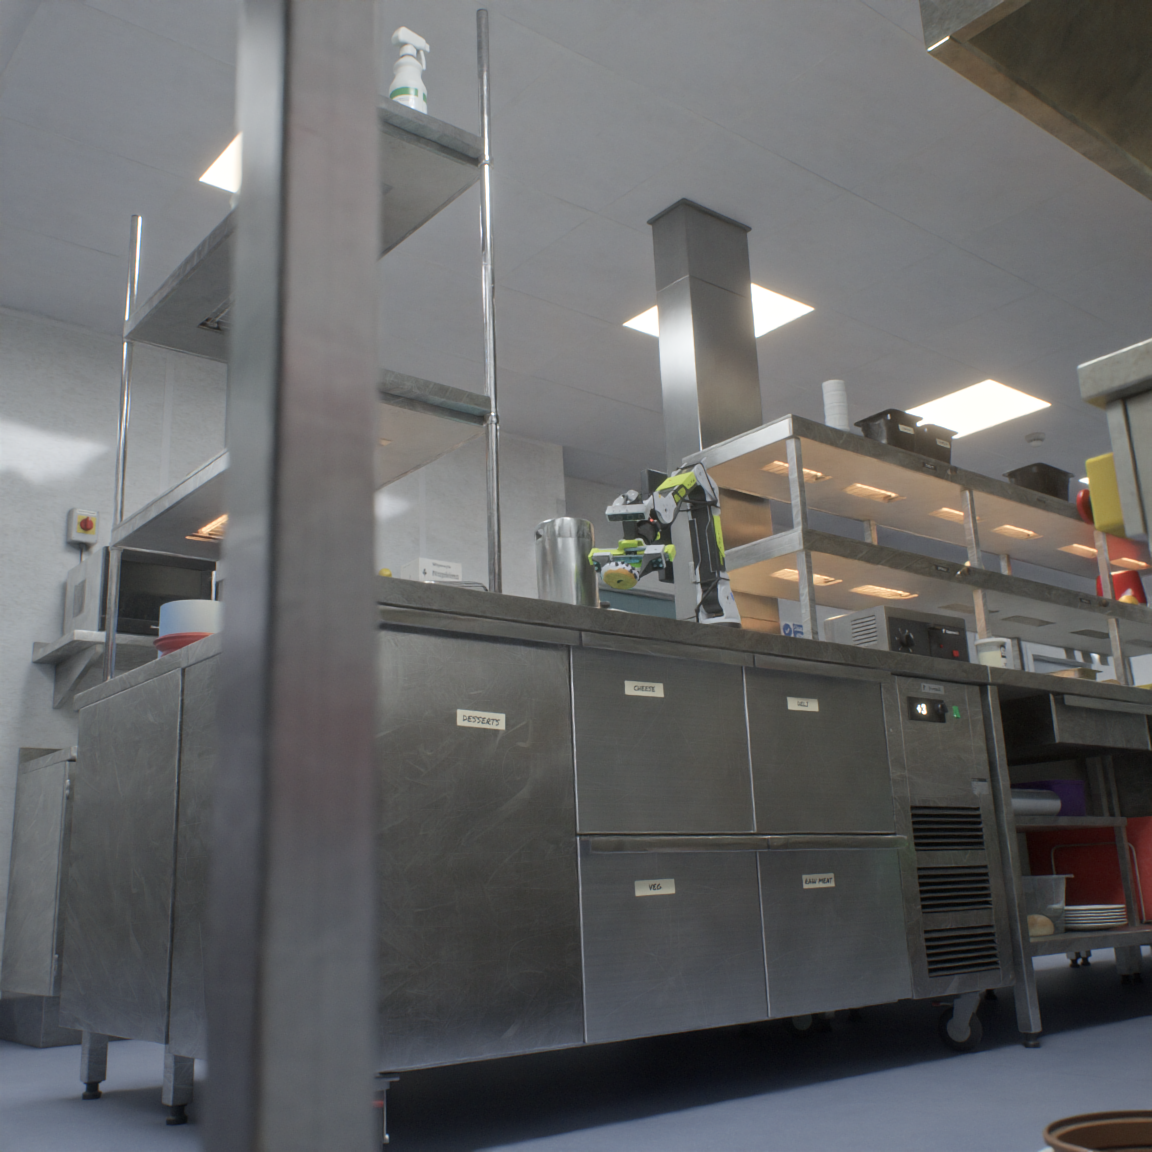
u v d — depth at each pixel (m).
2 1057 3.525
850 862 2.604
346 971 0.363
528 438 6.185
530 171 3.907
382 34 3.261
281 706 0.369
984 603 3.860
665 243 4.141
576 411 5.873
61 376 4.724
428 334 5.007
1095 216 4.312
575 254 4.426
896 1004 3.998
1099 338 5.301
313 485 0.394
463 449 5.904
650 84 3.508
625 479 6.873
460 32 3.265
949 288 4.796
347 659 0.387
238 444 0.410
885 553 3.564
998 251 4.526
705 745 2.407
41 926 3.858
